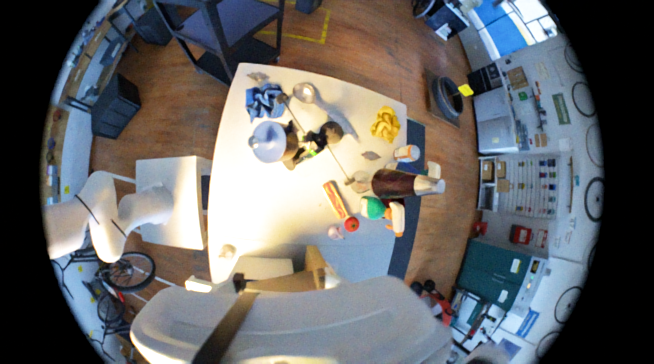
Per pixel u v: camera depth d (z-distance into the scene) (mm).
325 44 1501
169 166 496
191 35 582
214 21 411
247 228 524
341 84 609
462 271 2082
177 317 50
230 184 510
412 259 1809
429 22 1954
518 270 992
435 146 1895
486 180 2187
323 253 593
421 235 1836
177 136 1143
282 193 556
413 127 1781
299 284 359
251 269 442
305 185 576
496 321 1000
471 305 1821
